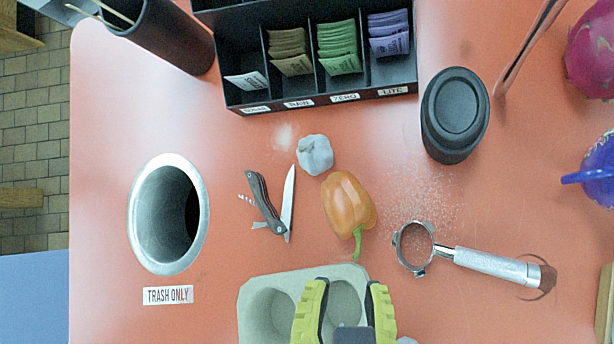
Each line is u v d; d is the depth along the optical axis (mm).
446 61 365
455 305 352
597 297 331
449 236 356
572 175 269
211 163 403
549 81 347
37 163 1499
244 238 392
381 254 366
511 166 349
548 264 340
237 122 400
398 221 365
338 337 106
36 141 1505
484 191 353
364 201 312
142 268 410
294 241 382
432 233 326
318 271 326
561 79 346
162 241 445
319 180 381
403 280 361
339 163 378
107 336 414
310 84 383
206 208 399
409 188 365
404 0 322
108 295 416
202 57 388
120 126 424
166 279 405
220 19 329
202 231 398
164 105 416
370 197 344
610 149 263
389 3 325
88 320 419
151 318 405
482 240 351
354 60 344
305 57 343
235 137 399
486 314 347
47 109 1504
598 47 269
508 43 356
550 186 343
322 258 376
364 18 347
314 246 378
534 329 339
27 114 1519
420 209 362
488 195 352
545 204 343
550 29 350
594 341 330
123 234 417
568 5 348
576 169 340
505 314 344
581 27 287
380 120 373
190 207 599
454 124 283
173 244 459
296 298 329
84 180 429
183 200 494
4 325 971
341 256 373
